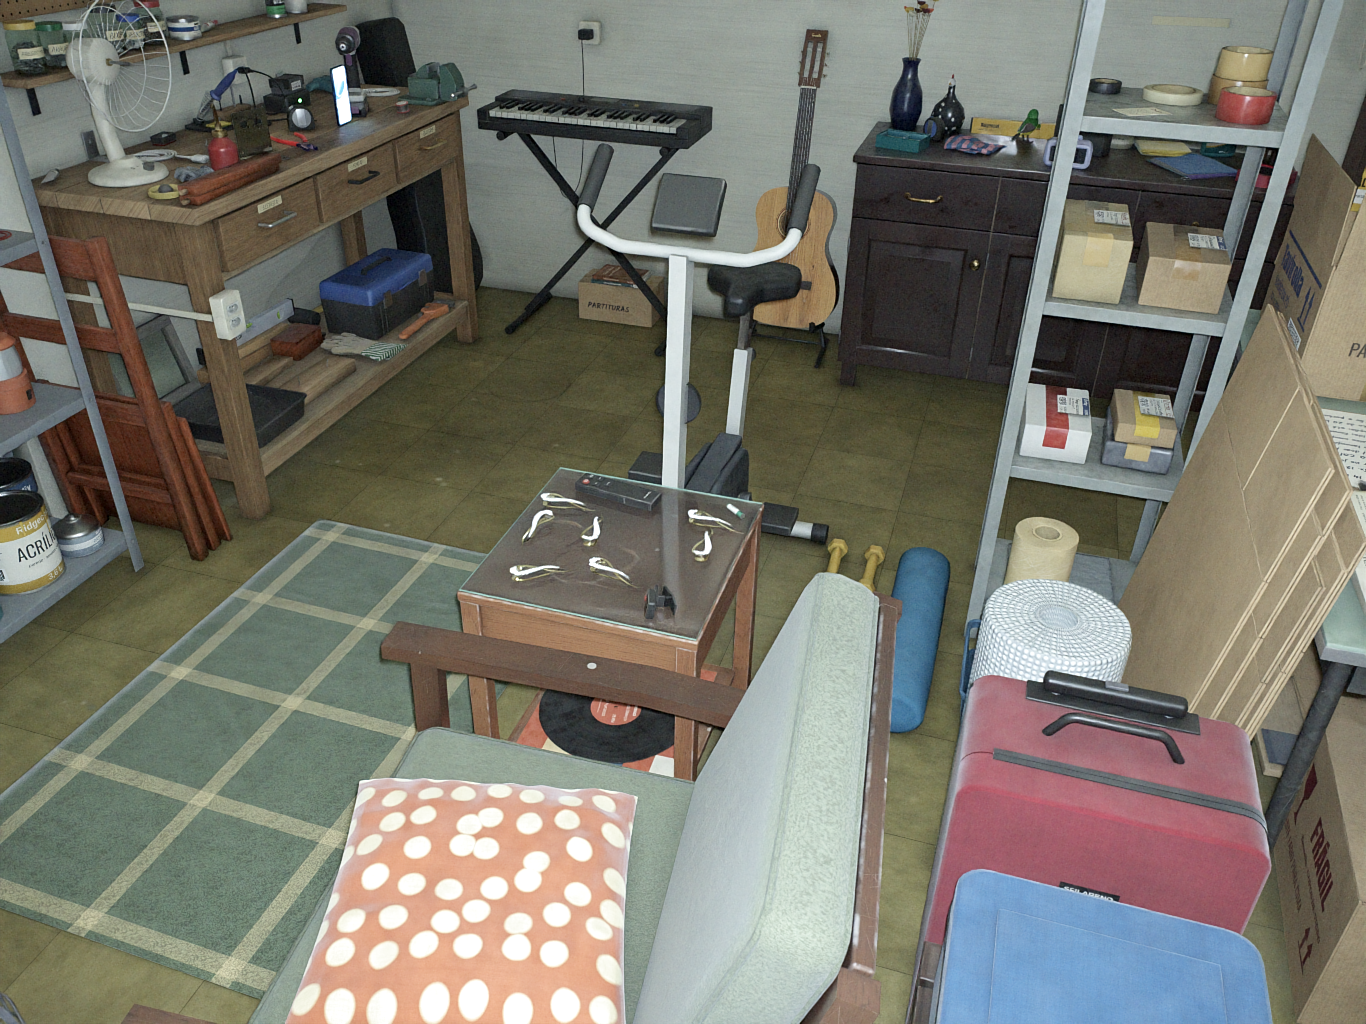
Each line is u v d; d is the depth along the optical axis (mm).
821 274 3914
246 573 2849
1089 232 2180
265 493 3065
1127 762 1447
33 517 2540
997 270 3466
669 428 2149
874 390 3831
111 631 2639
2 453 2395
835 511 3153
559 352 4058
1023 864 1452
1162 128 1996
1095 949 1254
